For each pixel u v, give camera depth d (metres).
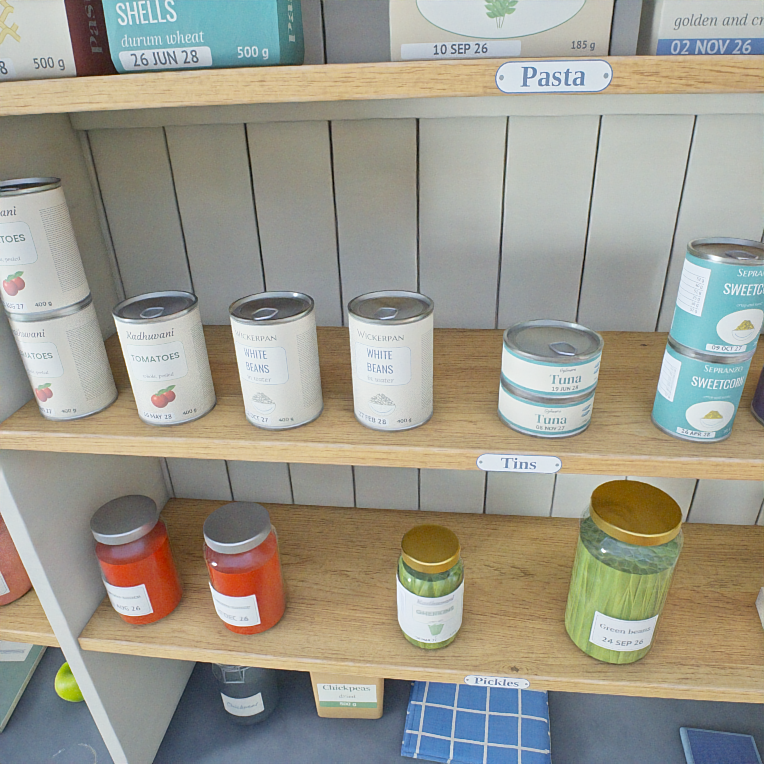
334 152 0.667
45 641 0.719
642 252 0.681
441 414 0.568
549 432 0.522
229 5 0.407
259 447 0.537
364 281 0.736
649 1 0.411
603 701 0.970
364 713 0.950
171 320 0.521
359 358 0.522
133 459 0.835
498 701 0.961
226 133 0.671
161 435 0.550
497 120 0.633
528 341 0.527
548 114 0.614
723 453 0.496
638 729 0.925
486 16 0.394
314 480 0.895
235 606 0.676
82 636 0.710
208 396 0.580
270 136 0.667
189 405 0.562
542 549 0.818
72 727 0.955
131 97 0.406
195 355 0.552
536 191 0.663
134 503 0.707
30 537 0.627
